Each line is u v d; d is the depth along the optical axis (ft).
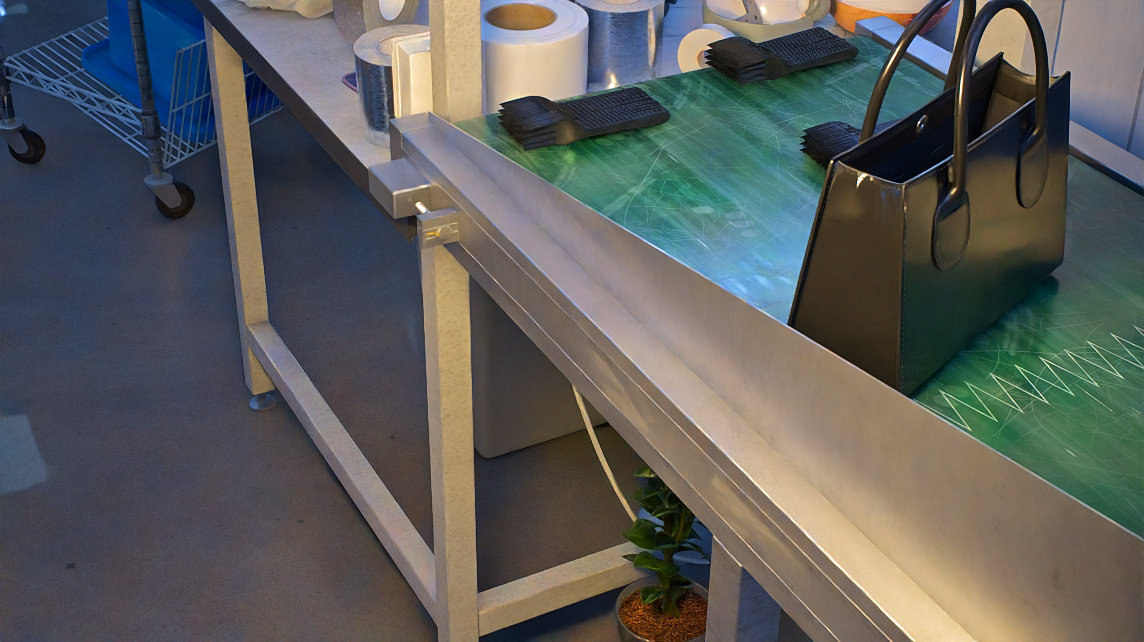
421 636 7.388
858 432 3.514
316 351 9.313
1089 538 2.932
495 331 8.010
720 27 6.314
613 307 4.368
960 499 3.247
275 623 7.448
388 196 5.113
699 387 4.060
